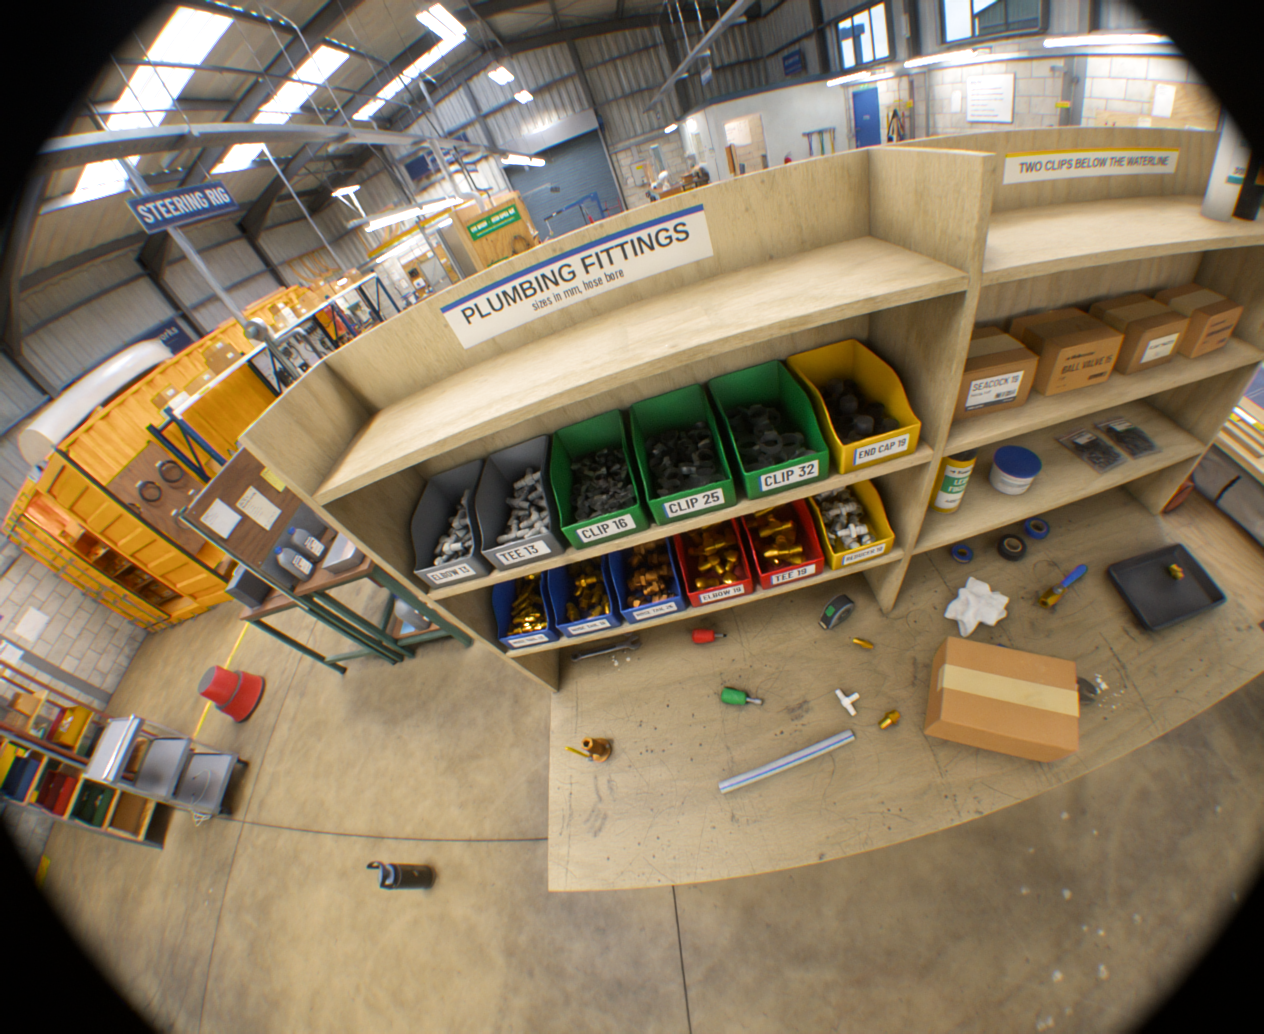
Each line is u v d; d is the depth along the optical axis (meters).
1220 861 0.627
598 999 1.069
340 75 5.232
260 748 2.298
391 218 3.830
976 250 0.328
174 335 5.520
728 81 8.818
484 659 2.278
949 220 0.342
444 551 0.648
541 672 0.978
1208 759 0.835
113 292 4.396
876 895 1.075
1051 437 0.756
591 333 0.516
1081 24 1.933
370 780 1.928
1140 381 0.474
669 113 9.396
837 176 0.439
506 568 0.638
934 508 0.746
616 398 0.667
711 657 0.972
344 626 2.093
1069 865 0.887
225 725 2.563
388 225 10.498
